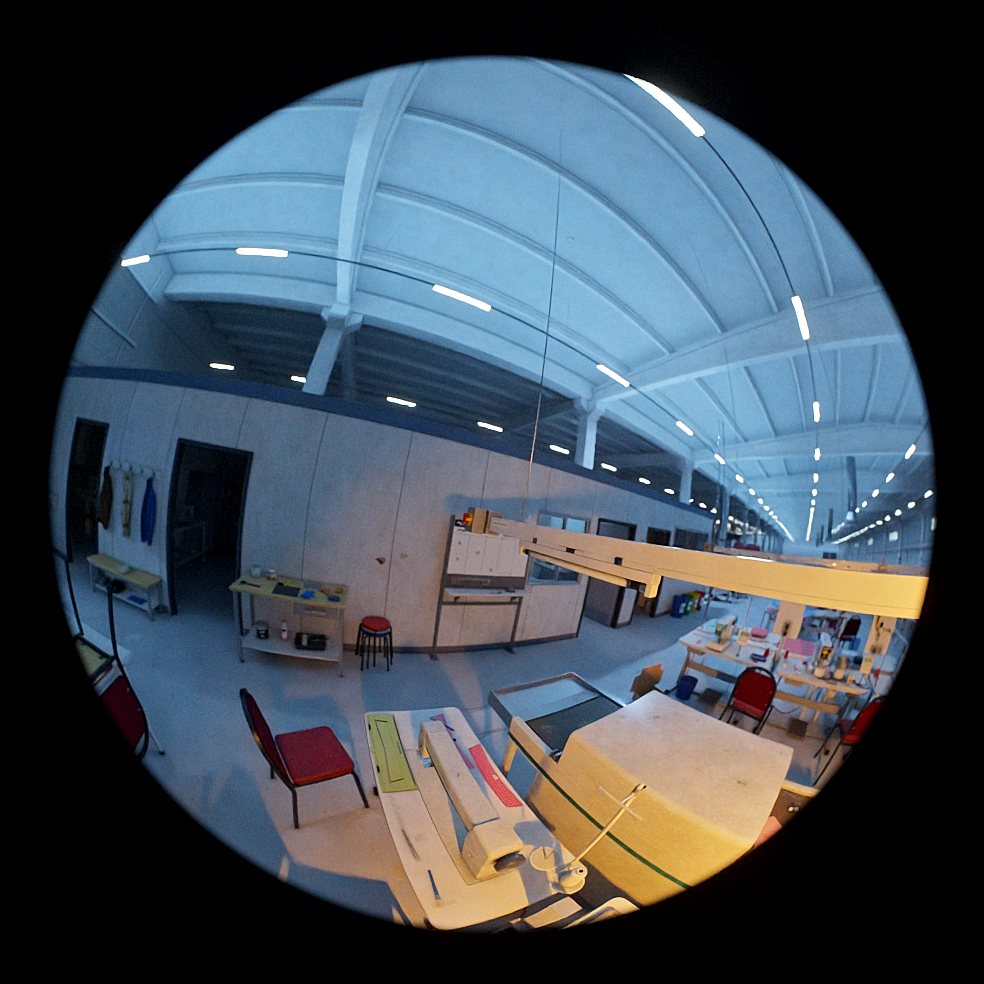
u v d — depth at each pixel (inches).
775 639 80.84
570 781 28.14
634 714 36.04
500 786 29.47
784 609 70.21
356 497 110.47
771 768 11.90
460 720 47.32
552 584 157.87
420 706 81.38
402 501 119.67
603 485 176.81
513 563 140.26
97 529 38.51
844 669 29.19
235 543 176.64
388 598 116.41
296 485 98.43
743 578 15.46
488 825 15.50
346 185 82.99
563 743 38.23
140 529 57.59
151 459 61.33
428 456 124.74
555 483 157.80
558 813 26.27
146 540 57.18
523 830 19.83
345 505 108.33
